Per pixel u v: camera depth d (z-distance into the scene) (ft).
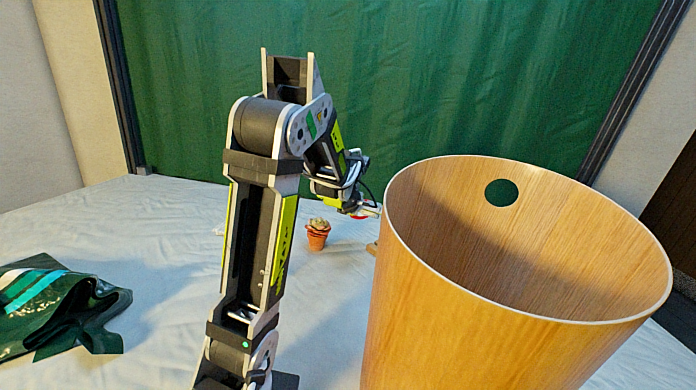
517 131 2.937
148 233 2.365
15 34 3.038
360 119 3.124
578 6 2.464
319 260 2.317
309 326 1.671
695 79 2.689
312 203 3.418
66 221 2.375
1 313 1.467
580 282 1.015
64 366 1.280
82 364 1.298
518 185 1.233
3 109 3.039
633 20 2.484
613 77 2.666
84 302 1.520
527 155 3.020
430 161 1.259
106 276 1.839
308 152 1.427
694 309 6.527
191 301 1.734
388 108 3.023
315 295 1.924
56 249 2.025
